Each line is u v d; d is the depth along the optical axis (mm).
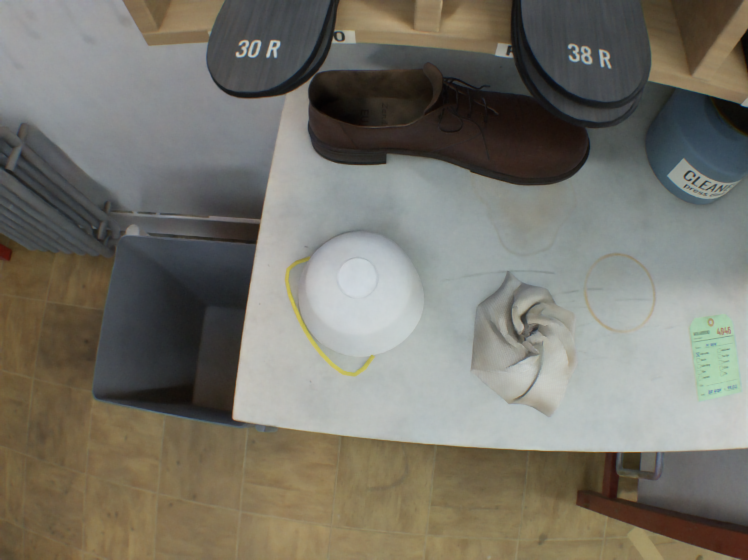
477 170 564
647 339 524
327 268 491
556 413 508
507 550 1285
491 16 248
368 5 251
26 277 1506
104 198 1309
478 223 559
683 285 537
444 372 521
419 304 519
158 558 1287
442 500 1326
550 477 1332
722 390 505
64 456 1360
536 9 219
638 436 498
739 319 525
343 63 615
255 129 934
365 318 481
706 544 655
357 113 562
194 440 1376
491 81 605
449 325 533
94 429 1382
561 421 506
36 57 707
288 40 228
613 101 206
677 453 891
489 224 559
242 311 1459
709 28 212
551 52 213
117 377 1010
